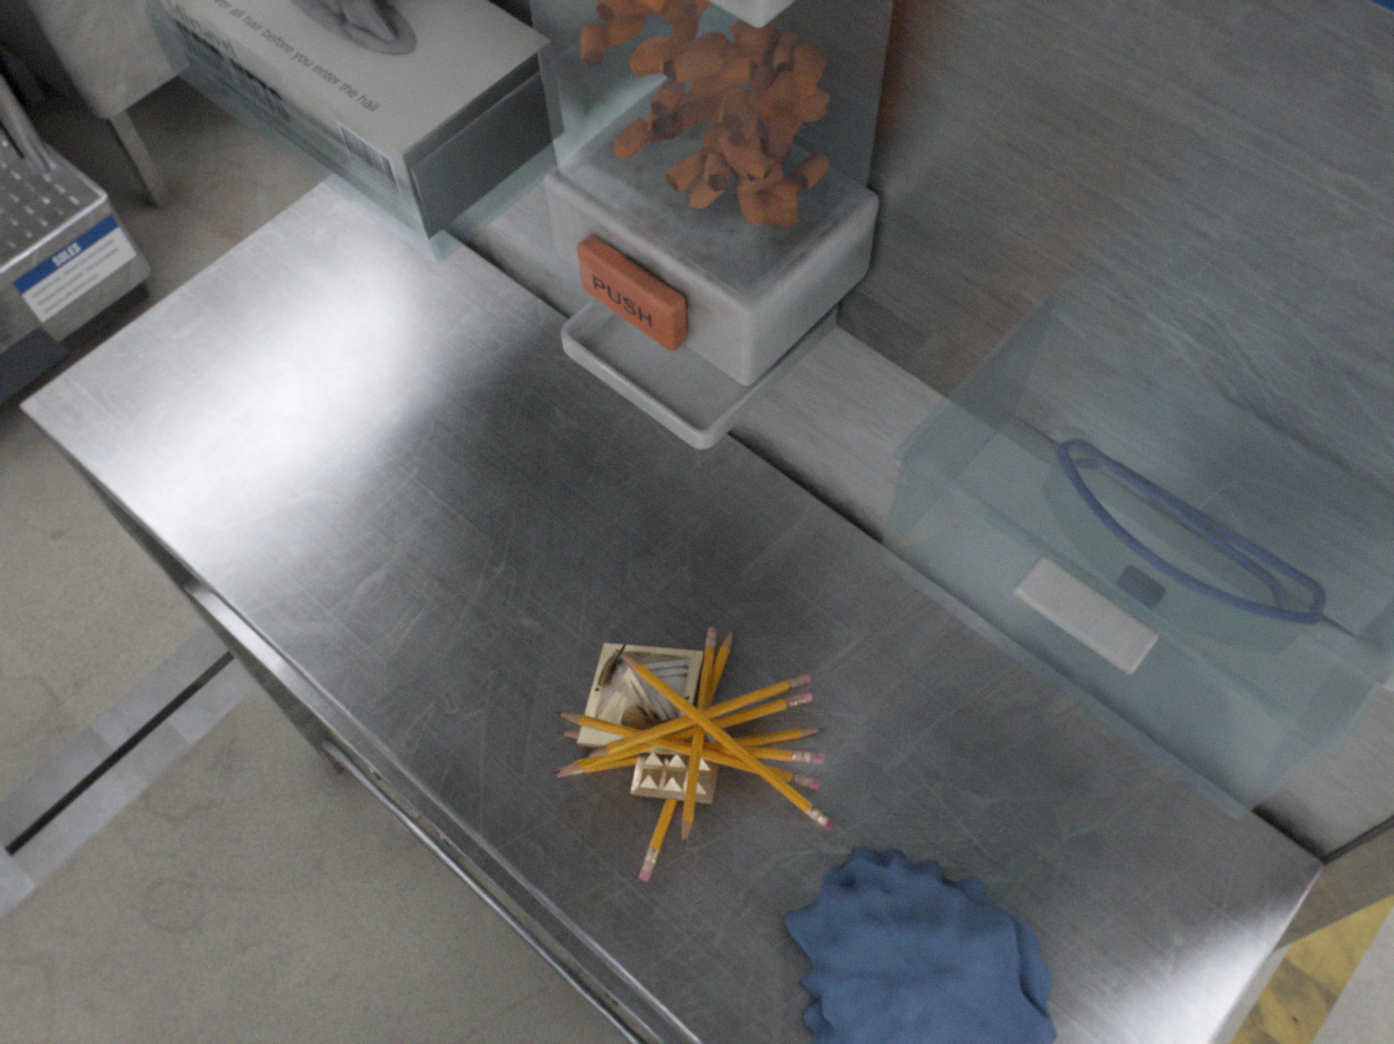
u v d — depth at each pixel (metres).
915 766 0.865
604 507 0.968
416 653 0.911
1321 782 0.789
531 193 0.972
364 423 1.009
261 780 1.815
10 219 2.012
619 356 0.766
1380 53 0.436
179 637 1.927
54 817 1.822
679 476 0.981
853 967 0.779
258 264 1.090
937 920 0.786
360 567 0.946
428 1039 1.643
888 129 0.631
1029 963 0.784
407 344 1.046
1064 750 0.869
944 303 0.697
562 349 1.042
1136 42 0.499
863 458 0.903
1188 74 0.493
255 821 1.786
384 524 0.963
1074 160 0.562
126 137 2.208
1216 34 0.473
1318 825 0.825
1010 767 0.864
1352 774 0.760
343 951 1.698
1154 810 0.848
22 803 1.804
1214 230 0.536
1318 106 0.465
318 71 0.759
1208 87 0.491
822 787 0.859
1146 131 0.525
